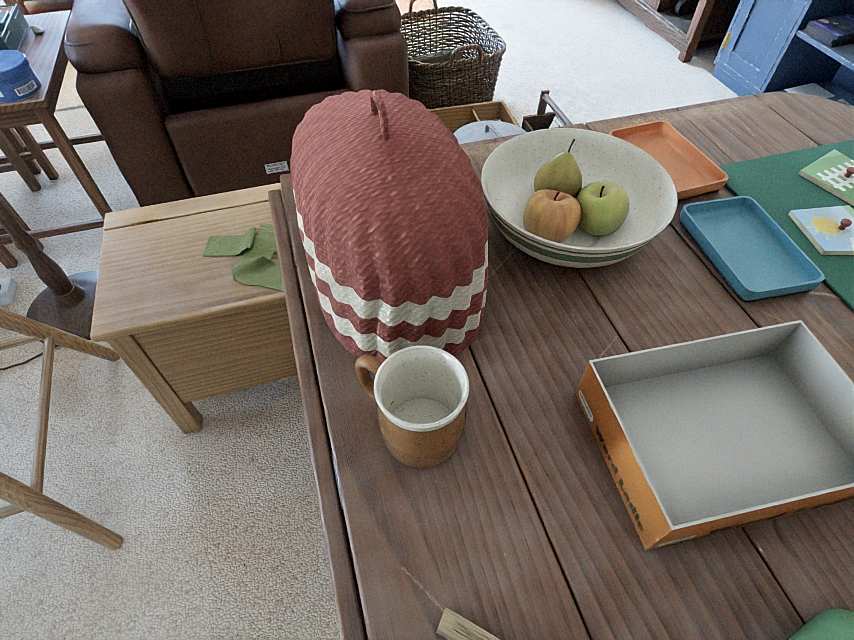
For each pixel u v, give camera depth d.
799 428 0.518
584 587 0.434
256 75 1.534
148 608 1.079
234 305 0.995
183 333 1.048
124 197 1.888
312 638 1.046
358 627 0.437
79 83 1.347
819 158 0.792
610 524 0.465
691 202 0.736
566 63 2.497
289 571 1.122
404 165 0.482
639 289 0.636
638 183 0.689
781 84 2.160
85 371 1.434
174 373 1.135
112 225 1.131
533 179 0.729
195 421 1.290
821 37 1.902
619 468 0.473
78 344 1.326
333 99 0.574
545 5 2.903
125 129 1.449
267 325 1.101
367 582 0.436
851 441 0.493
